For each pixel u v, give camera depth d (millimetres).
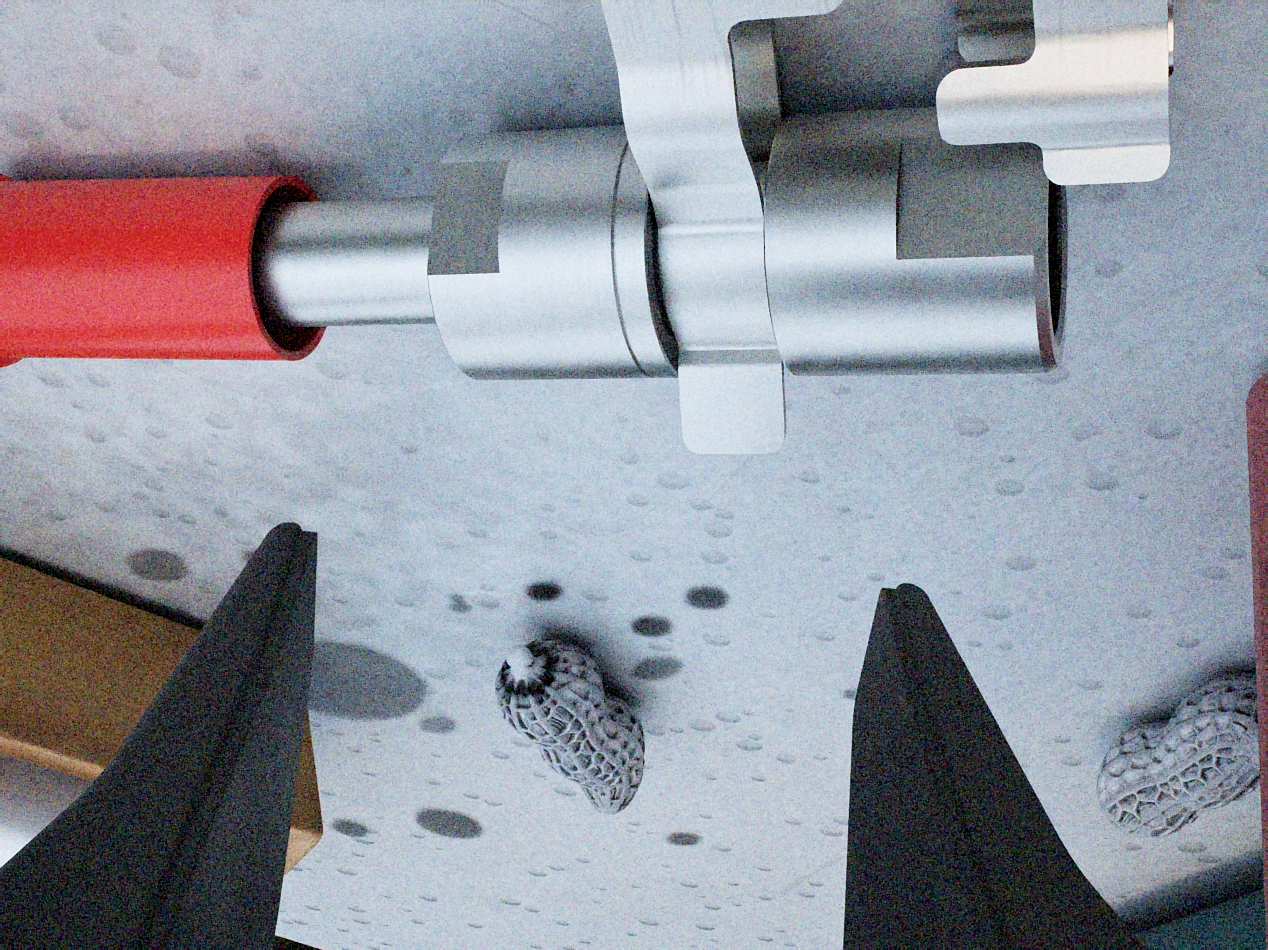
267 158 207
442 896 407
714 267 176
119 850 90
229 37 192
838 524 252
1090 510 240
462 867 390
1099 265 200
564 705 281
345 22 187
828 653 284
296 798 291
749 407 183
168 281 195
